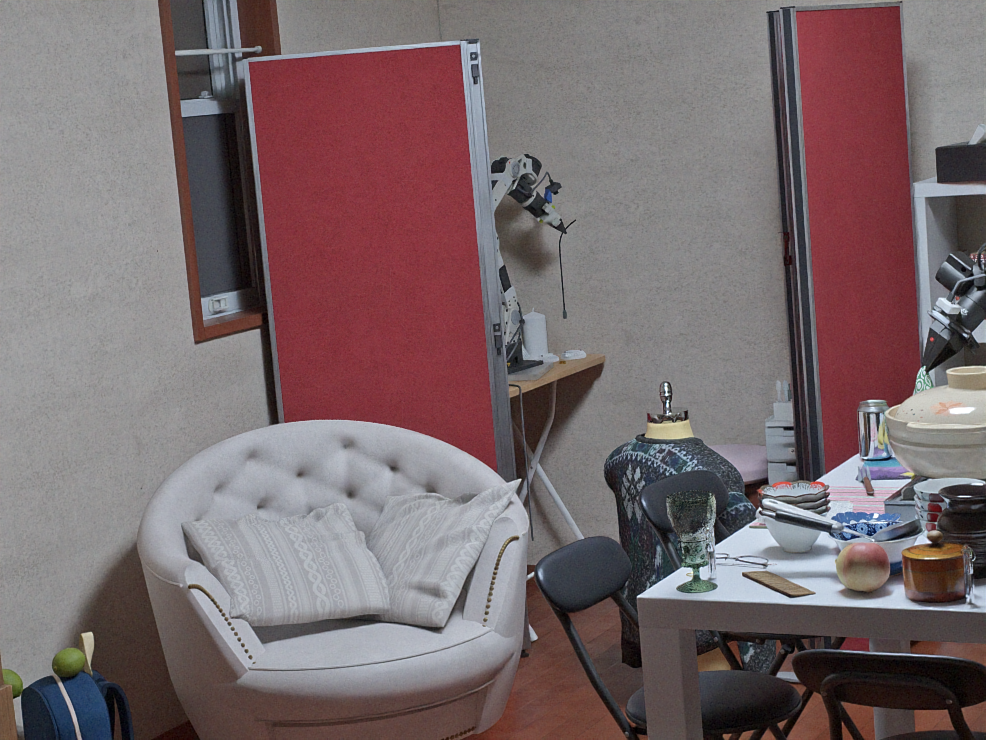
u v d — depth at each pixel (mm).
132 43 4880
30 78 4557
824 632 3124
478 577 4417
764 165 5797
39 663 4560
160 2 4966
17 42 4521
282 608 4320
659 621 3249
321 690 4158
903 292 5226
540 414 6248
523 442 5572
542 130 6093
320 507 4819
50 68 4617
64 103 4659
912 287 5267
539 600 6100
